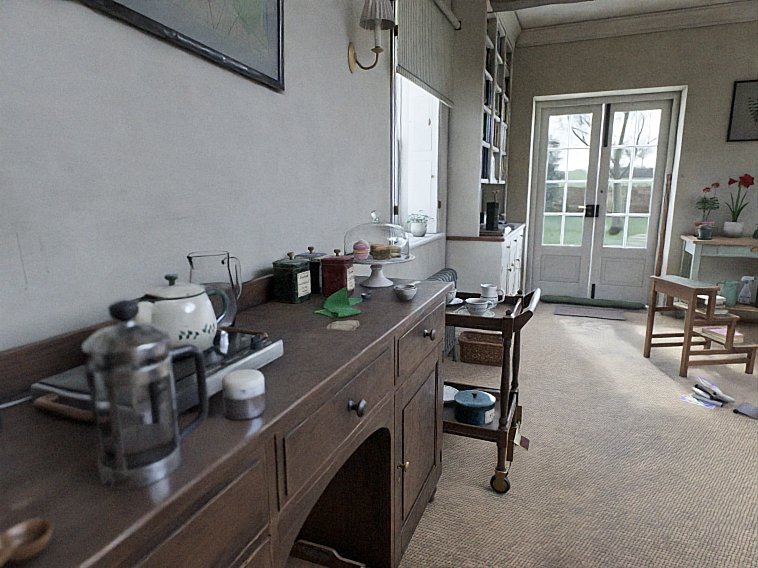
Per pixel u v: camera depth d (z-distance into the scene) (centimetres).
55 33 86.0
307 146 168.7
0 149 79.1
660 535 168.2
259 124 142.5
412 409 145.5
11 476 57.0
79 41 90.2
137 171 104.1
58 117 87.5
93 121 93.9
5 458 60.8
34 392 73.3
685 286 302.5
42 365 83.8
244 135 136.5
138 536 48.9
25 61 81.7
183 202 117.0
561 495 190.5
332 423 92.7
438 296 155.8
